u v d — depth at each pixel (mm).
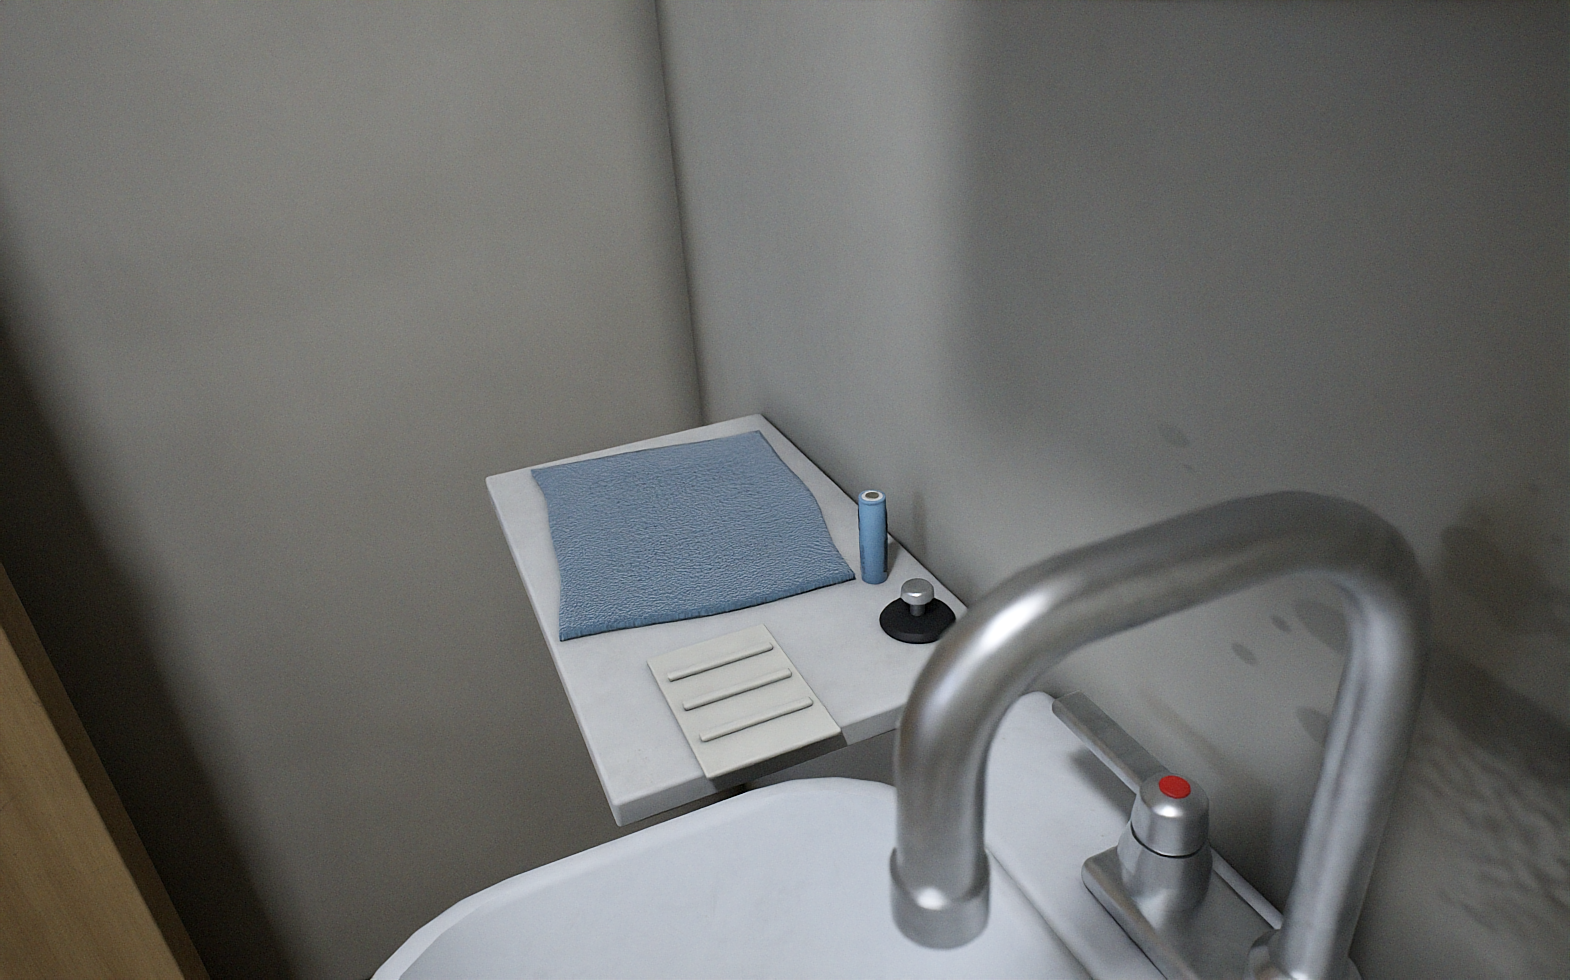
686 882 533
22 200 848
